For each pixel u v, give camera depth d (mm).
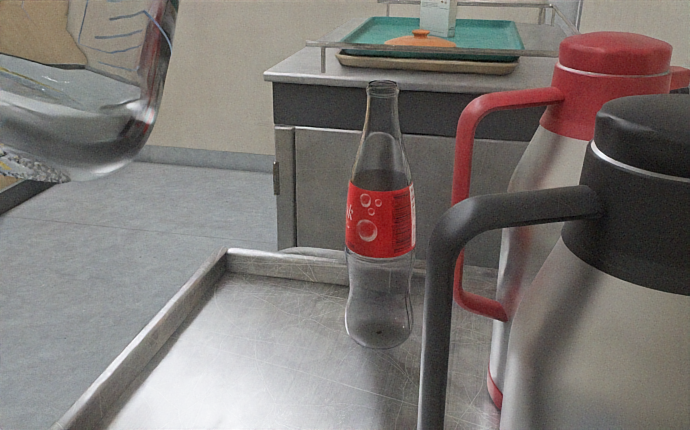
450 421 469
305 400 486
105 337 2149
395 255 510
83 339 2137
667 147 221
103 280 2493
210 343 551
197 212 3104
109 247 2750
